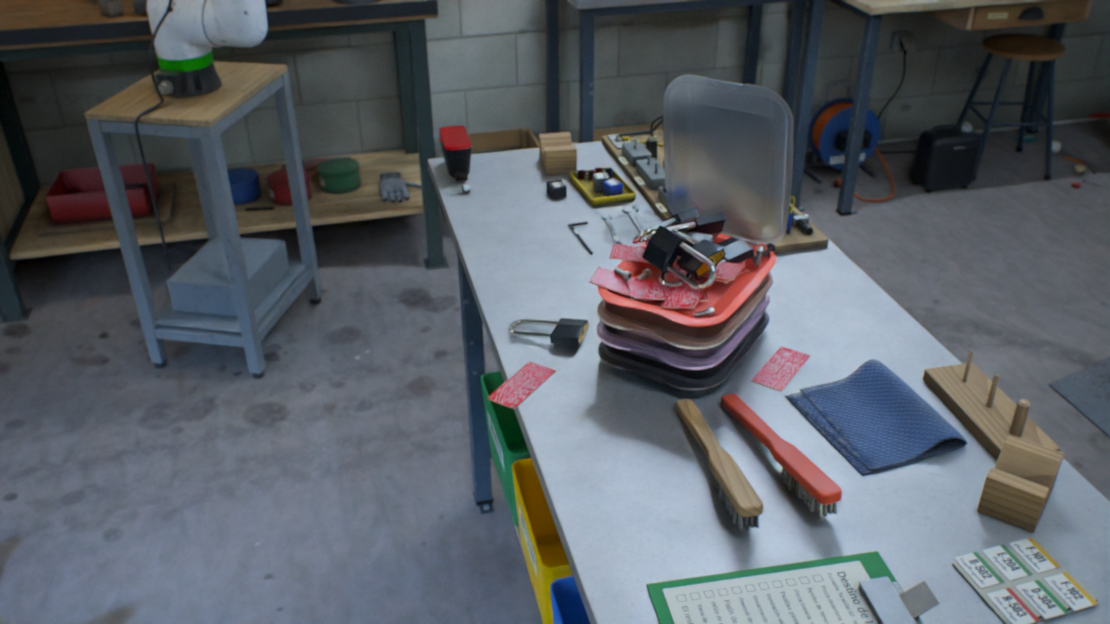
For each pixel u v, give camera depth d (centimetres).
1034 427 119.1
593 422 123.6
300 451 254.7
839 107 390.1
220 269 286.0
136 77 341.7
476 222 172.2
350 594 213.3
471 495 239.8
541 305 148.0
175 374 284.8
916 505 110.3
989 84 428.8
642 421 123.7
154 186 333.5
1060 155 417.5
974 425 120.2
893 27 403.5
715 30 385.2
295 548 225.1
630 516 109.1
